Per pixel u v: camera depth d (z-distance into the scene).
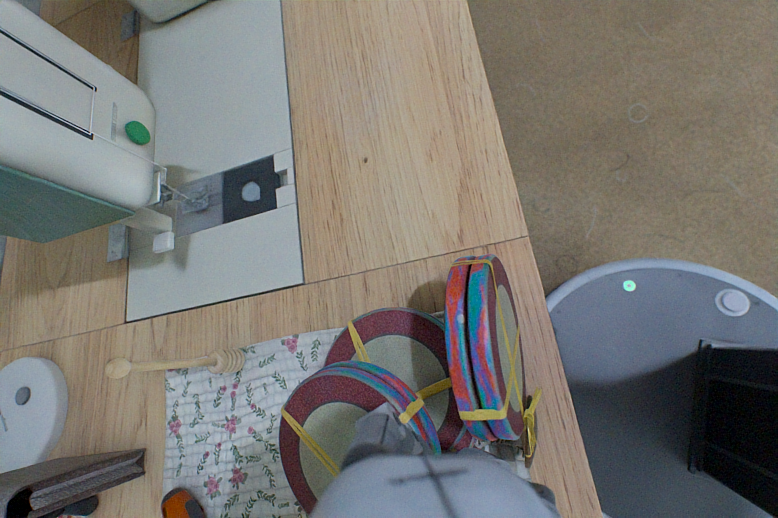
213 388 0.315
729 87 0.913
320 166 0.331
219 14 0.420
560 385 0.236
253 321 0.317
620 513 0.611
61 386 0.365
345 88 0.341
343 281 0.299
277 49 0.380
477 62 0.304
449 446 0.207
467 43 0.311
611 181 0.950
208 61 0.409
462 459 0.083
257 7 0.403
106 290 0.381
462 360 0.159
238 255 0.338
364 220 0.305
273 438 0.288
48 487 0.252
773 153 0.855
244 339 0.316
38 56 0.196
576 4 1.084
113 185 0.226
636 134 0.955
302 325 0.302
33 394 0.356
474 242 0.273
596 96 1.008
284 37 0.386
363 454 0.094
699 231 0.867
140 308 0.361
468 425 0.169
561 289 0.715
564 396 0.234
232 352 0.301
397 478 0.076
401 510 0.067
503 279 0.216
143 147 0.249
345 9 0.362
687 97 0.937
